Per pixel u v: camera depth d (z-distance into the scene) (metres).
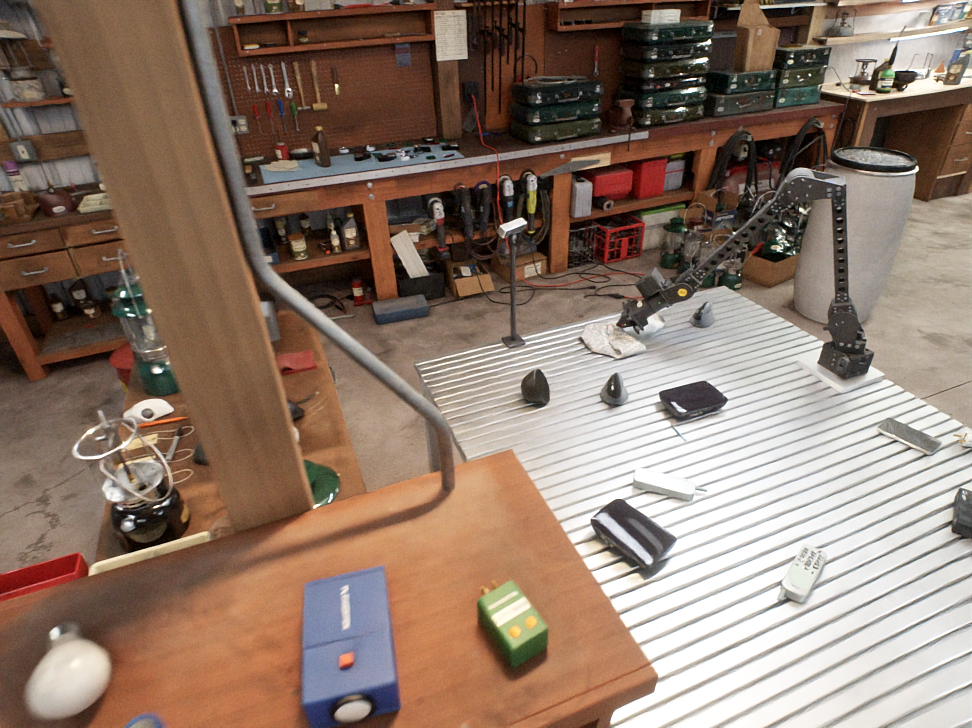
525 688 0.535
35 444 2.986
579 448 1.477
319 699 0.491
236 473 0.663
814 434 1.497
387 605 0.565
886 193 3.161
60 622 0.608
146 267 0.525
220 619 0.606
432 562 0.653
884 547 1.194
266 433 0.652
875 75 4.718
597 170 4.349
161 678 0.554
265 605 0.618
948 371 3.191
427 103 4.116
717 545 1.218
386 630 0.540
